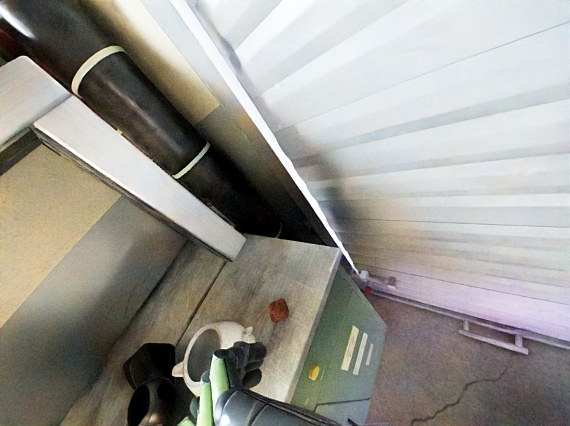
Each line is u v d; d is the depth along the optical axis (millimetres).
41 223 584
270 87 354
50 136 284
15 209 543
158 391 345
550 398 521
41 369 592
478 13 178
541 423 505
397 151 331
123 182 353
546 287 422
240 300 443
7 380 537
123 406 452
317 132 374
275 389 288
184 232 455
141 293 799
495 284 497
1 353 529
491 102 222
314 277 368
